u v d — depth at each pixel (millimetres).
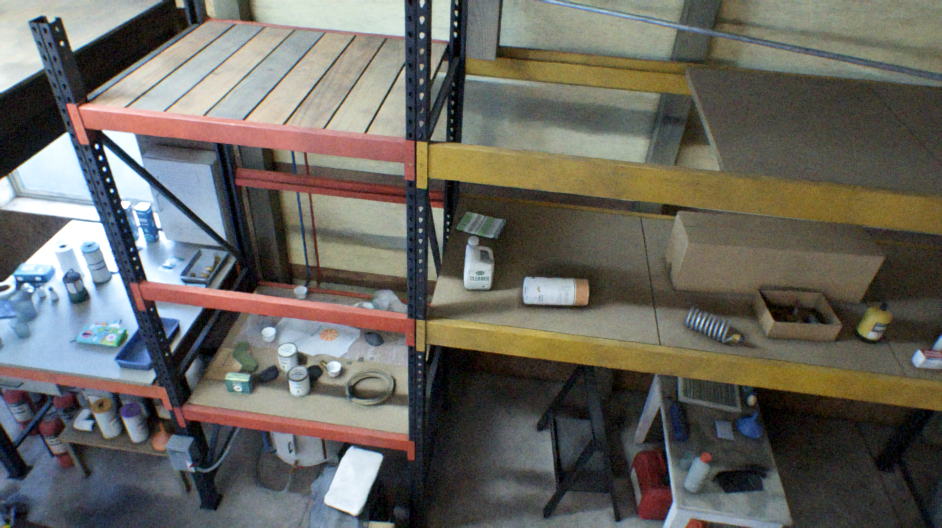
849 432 4752
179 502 4058
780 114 2655
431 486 4233
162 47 2955
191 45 2951
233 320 4862
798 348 2804
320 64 2845
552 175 2300
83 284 3791
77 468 4101
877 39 3222
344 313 2855
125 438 3921
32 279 3889
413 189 2412
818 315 2973
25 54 2647
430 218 2815
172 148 3964
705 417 3782
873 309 2792
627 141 3730
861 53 3272
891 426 4816
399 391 3617
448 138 3405
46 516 3944
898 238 3873
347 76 2753
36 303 3770
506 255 3235
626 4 3279
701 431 3700
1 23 2918
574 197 3996
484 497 4188
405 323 2842
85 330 3566
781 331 2817
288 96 2565
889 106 2776
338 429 3391
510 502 4169
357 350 3850
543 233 3403
